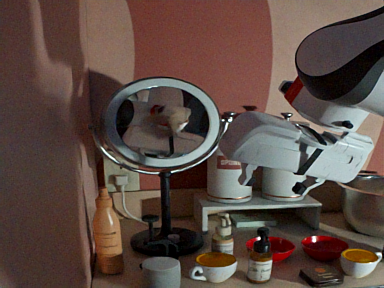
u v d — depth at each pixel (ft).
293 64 2.848
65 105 1.737
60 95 1.603
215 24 2.661
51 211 1.382
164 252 2.477
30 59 1.067
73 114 1.991
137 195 3.281
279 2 2.568
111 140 2.340
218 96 2.966
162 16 2.610
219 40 2.731
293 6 2.586
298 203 2.950
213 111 2.448
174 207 3.353
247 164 1.713
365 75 0.943
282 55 2.807
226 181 2.878
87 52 2.684
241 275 2.376
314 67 1.027
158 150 2.445
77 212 2.016
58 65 1.534
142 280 2.353
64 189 1.670
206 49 2.766
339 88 1.019
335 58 0.963
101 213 2.259
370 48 0.884
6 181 0.886
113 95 2.260
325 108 1.428
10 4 0.807
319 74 1.028
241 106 3.015
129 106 2.307
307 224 3.161
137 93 2.292
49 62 1.347
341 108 1.405
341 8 2.588
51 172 1.410
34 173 1.157
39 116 1.222
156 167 2.477
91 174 2.796
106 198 2.236
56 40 1.460
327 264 2.469
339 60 0.958
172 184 3.314
